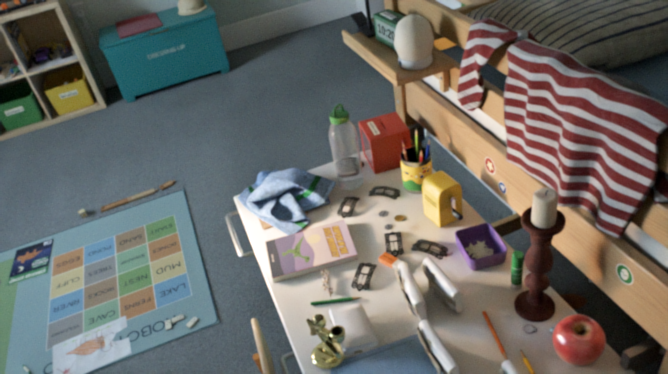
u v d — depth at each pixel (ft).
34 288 7.943
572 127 2.836
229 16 13.750
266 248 4.214
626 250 2.925
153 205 9.140
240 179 9.365
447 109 4.377
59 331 7.178
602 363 3.065
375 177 4.805
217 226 8.441
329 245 4.128
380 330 3.498
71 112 12.439
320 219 4.470
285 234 4.390
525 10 4.200
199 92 12.432
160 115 11.820
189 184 9.494
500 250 3.816
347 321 3.436
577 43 3.778
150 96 12.698
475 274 3.741
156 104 12.297
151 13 12.702
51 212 9.495
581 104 2.737
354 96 11.086
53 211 9.510
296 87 11.834
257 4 13.842
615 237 3.011
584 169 2.919
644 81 3.903
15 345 7.099
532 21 4.090
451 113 4.323
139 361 6.595
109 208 9.253
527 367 3.110
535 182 3.506
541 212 2.891
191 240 8.249
